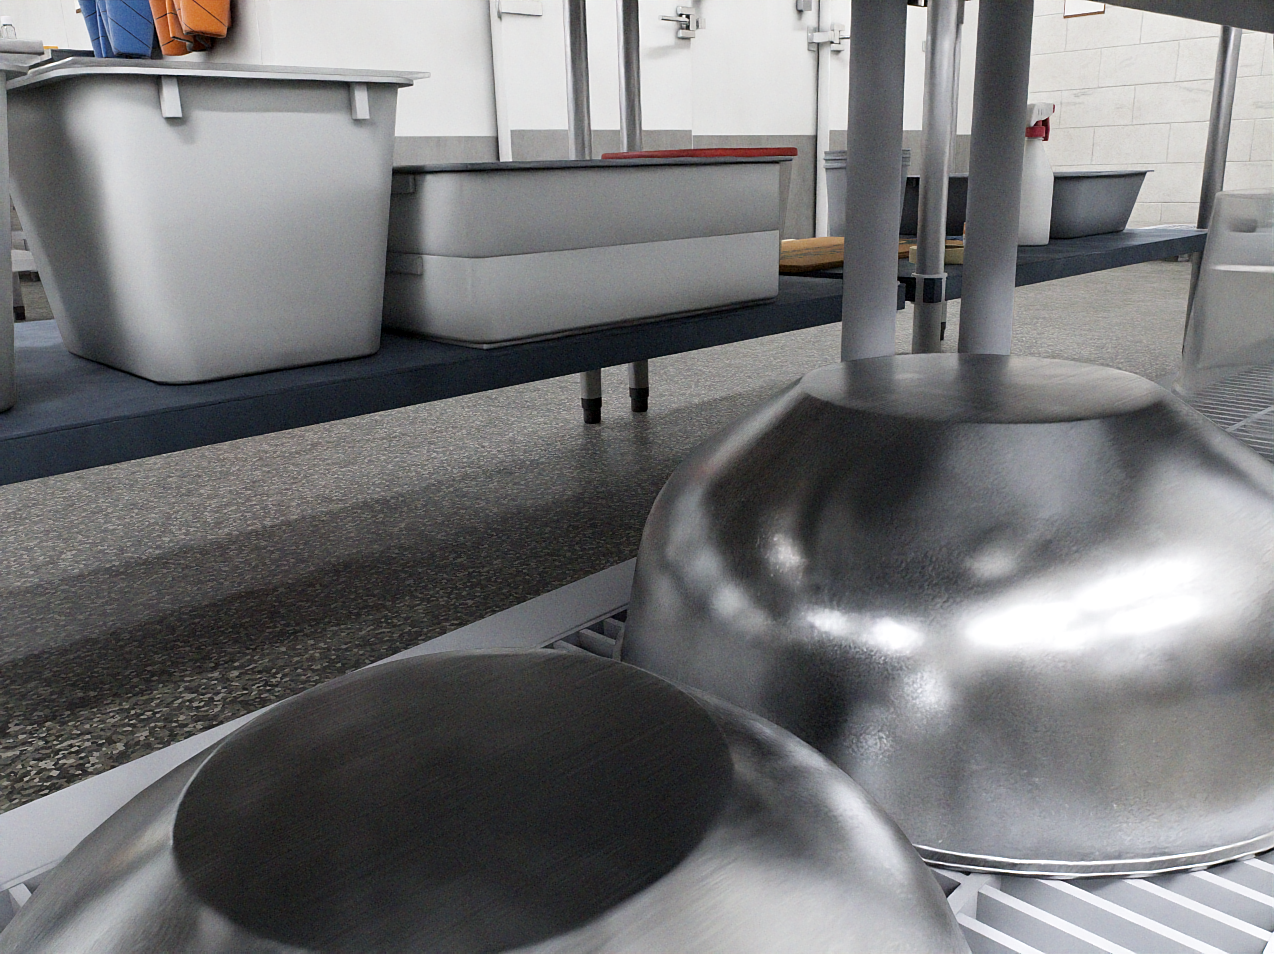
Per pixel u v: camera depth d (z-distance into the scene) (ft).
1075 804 1.224
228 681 3.329
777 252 4.213
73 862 0.829
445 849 0.716
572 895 0.667
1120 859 1.231
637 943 0.645
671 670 1.510
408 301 3.583
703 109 15.434
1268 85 16.891
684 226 3.823
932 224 4.962
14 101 3.025
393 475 5.556
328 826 0.745
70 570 4.329
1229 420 3.318
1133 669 1.213
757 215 4.083
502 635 1.906
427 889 0.677
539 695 0.922
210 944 0.648
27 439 2.448
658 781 0.788
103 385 2.969
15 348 3.697
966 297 2.675
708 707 0.906
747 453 1.571
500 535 4.589
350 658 3.462
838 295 4.489
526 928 0.640
